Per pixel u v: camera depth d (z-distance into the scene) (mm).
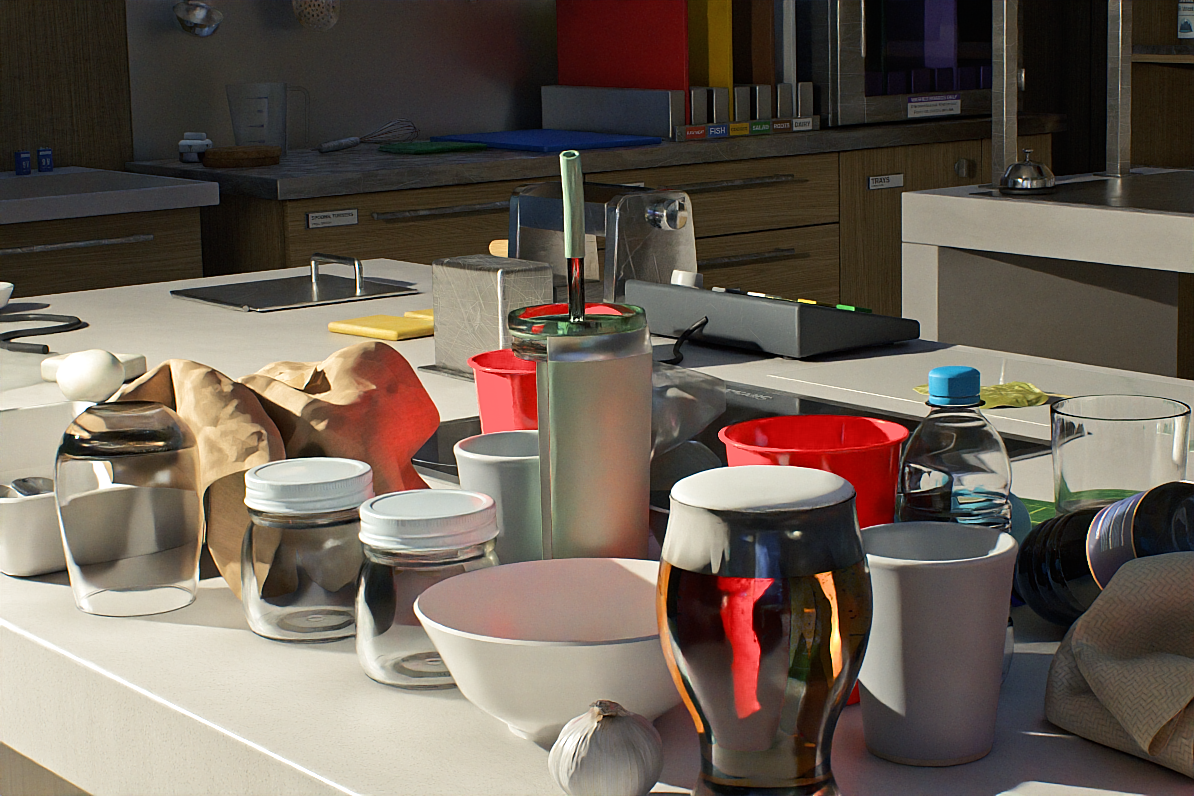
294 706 1211
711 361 2234
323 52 5088
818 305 2237
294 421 1427
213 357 2327
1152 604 1128
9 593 1447
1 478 1744
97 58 4776
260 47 4994
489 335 2137
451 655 1127
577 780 1037
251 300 2683
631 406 1249
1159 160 5709
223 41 4940
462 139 5060
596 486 1248
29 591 1451
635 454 1257
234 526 1397
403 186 4524
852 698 1188
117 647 1325
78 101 4763
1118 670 1097
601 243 4856
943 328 3804
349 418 1428
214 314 2623
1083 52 6446
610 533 1256
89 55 4765
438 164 4582
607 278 2516
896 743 1099
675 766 1107
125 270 4236
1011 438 1830
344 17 5109
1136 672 1089
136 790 1267
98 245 4156
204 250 4656
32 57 4691
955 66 5536
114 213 4188
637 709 1119
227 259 4586
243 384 1449
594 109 5225
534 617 1227
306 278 2865
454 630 1112
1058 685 1144
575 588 1235
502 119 5394
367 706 1209
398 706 1207
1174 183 3840
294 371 1495
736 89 5123
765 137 5088
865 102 5318
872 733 1110
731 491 991
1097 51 6406
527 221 2627
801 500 980
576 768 1036
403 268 2989
